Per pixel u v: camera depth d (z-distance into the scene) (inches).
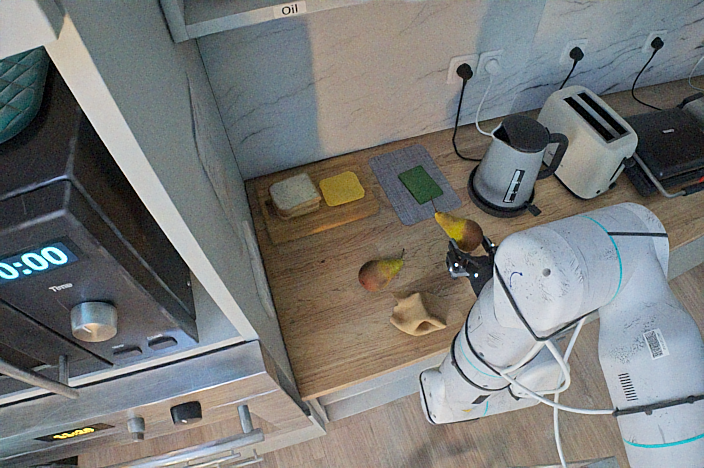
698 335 12.52
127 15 9.93
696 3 41.72
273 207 39.77
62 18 5.79
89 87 7.14
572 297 13.16
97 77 7.05
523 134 34.51
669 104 51.15
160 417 20.52
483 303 18.44
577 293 13.20
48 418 17.29
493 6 34.75
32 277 10.68
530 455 58.02
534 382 22.83
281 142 40.47
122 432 21.12
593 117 37.96
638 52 46.24
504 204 39.16
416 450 59.33
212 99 31.39
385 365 32.50
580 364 65.86
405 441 60.15
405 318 34.09
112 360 16.83
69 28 6.11
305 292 36.12
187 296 18.48
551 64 43.46
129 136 8.41
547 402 18.19
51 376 16.29
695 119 44.17
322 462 58.48
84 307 12.44
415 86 40.16
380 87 38.86
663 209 40.80
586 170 38.44
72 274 11.25
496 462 57.76
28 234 9.35
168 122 12.53
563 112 38.51
